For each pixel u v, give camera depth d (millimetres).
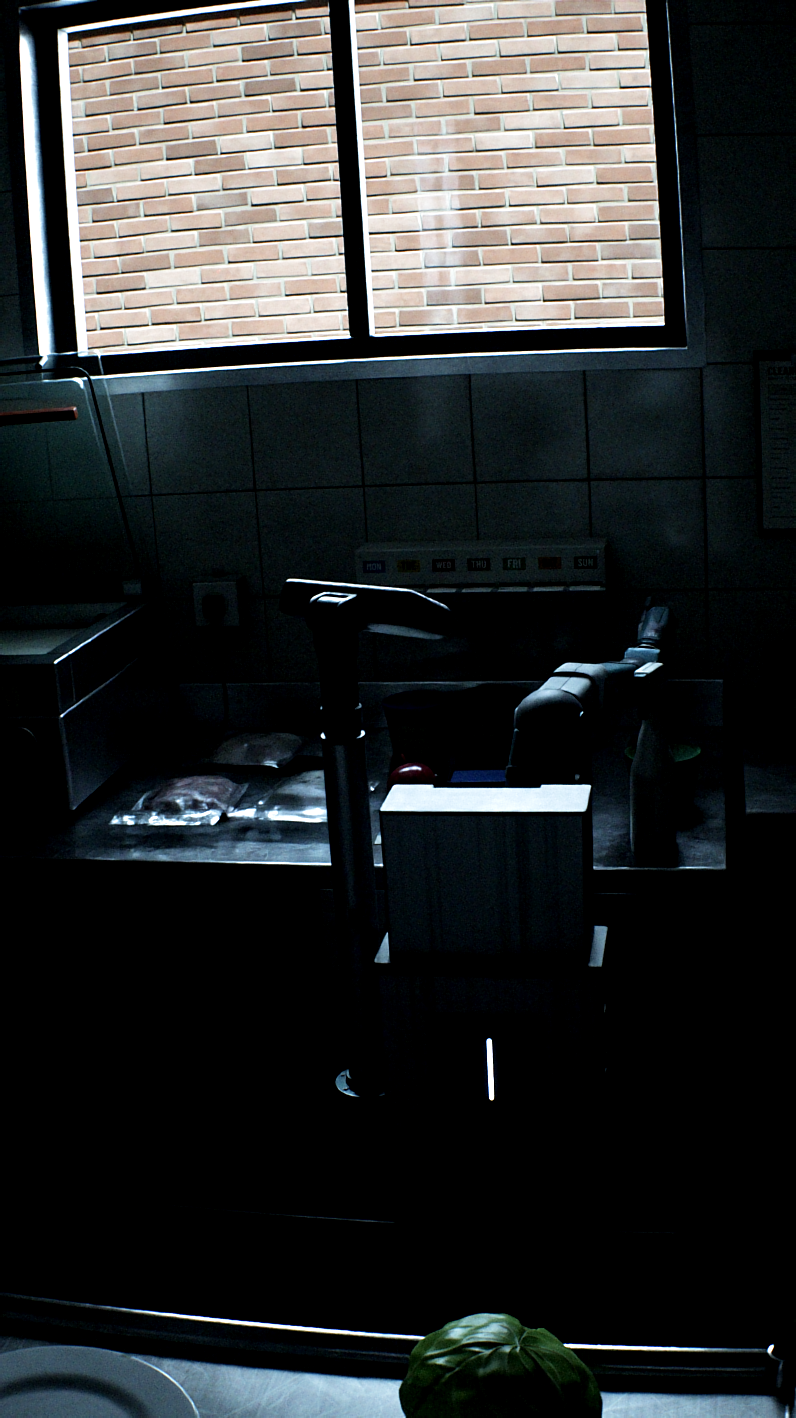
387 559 2754
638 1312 2117
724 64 2483
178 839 2395
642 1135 2658
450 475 2777
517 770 2052
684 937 2936
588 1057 1809
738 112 2503
